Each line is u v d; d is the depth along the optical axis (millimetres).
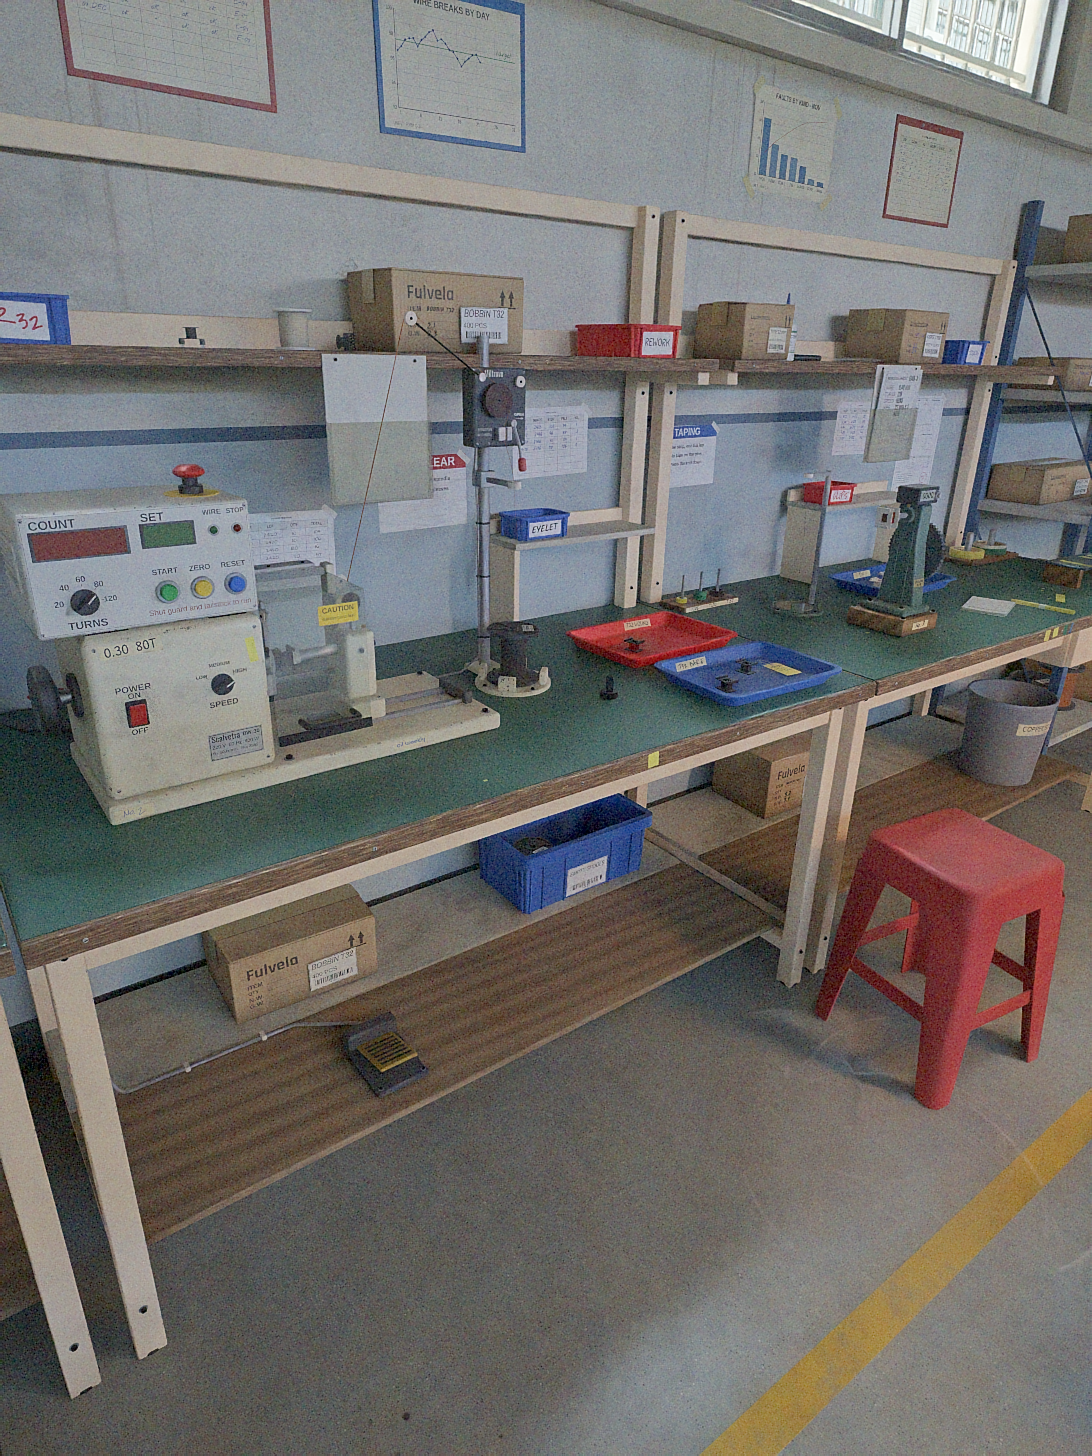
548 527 1924
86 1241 1437
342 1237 1454
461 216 1729
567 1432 1198
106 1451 1166
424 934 2005
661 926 2053
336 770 1340
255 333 1544
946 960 1657
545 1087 1760
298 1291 1369
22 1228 1094
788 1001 2012
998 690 2895
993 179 2651
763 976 2091
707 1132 1667
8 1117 1038
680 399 2205
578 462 2081
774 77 2062
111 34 1323
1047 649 2300
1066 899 2421
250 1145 1465
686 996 2020
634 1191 1546
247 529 1172
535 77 1728
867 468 2737
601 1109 1712
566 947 1973
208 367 1549
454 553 1963
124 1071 1609
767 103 2070
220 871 1076
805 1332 1328
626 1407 1228
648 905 2131
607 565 2238
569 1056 1839
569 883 2137
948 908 1642
